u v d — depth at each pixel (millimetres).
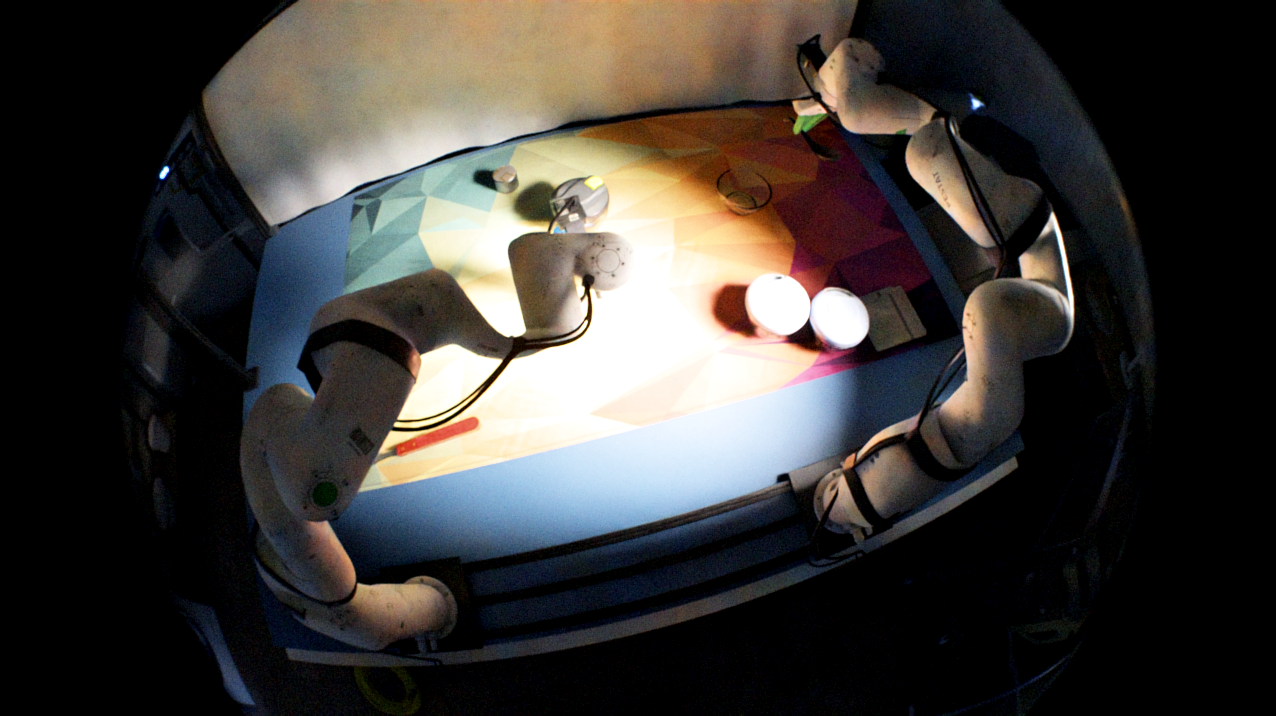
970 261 1165
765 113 1298
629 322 1016
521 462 904
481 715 1339
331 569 430
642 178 1173
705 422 937
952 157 377
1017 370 333
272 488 376
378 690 1336
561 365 979
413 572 790
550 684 1406
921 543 1582
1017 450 903
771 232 1113
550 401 950
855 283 1063
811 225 1126
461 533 849
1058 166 1380
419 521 854
